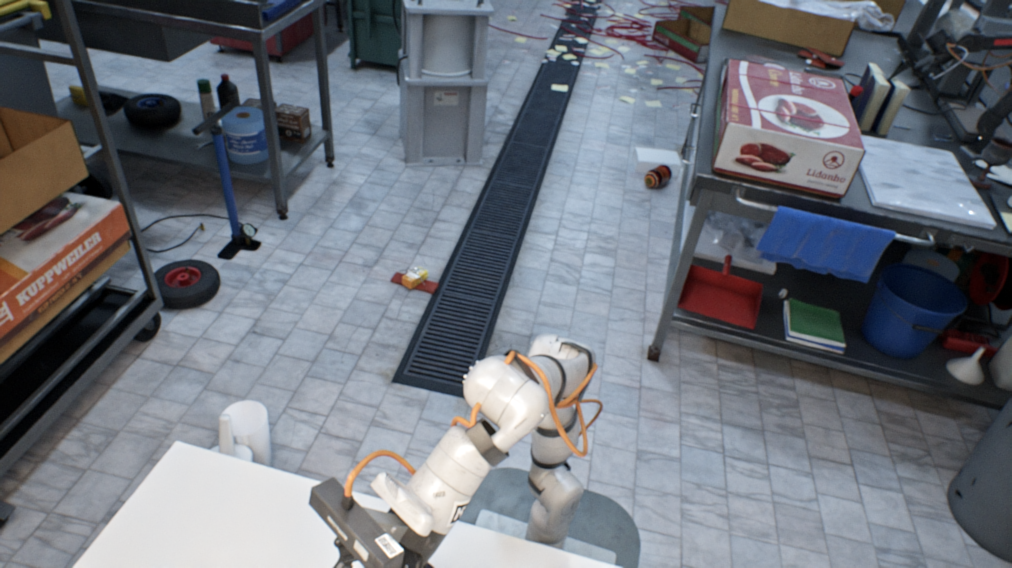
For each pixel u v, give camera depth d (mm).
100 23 2685
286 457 2073
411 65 3262
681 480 2149
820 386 2557
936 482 2244
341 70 4557
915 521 2112
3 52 1785
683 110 4587
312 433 2154
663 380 2500
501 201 3404
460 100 3498
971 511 2059
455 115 3546
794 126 1965
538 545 1129
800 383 2559
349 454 2104
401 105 3686
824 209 1987
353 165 3547
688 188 2262
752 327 2454
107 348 2081
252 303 2615
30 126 1734
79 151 1751
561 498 1334
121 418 2128
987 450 2007
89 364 2023
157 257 2782
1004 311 2692
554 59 5136
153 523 1093
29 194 1622
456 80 3353
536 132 4092
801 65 2952
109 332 2135
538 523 1414
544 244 3135
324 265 2848
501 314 2708
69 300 1810
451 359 2494
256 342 2450
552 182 3612
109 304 2237
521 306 2761
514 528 1620
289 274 2778
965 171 2234
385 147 3742
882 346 2399
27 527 1817
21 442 1800
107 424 2105
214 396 2234
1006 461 1923
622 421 2322
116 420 2120
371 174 3491
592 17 6090
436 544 762
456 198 3384
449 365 2454
